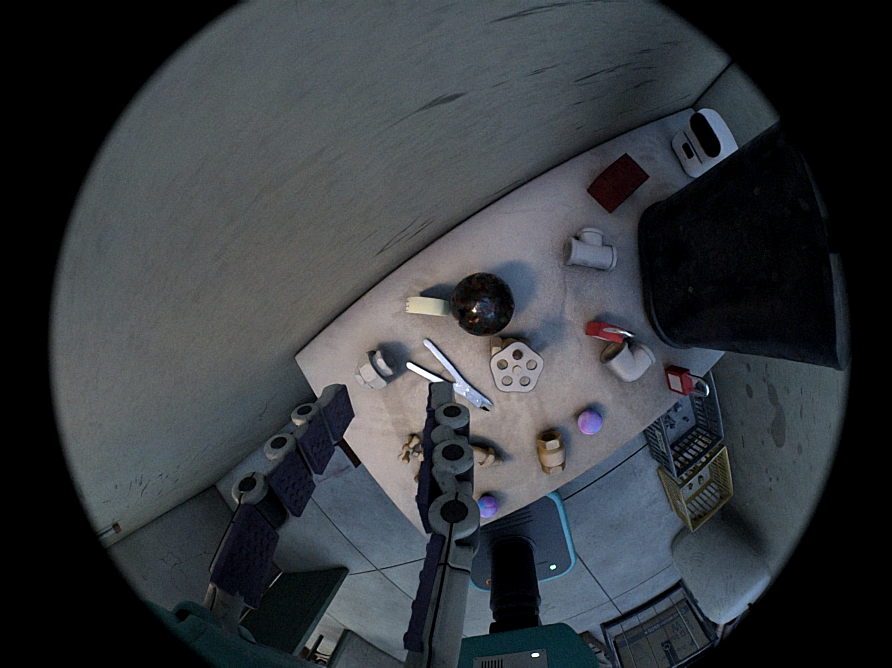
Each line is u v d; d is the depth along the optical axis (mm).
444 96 124
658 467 898
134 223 58
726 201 129
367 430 387
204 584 718
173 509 884
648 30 75
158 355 139
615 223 314
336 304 346
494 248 342
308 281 244
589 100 183
